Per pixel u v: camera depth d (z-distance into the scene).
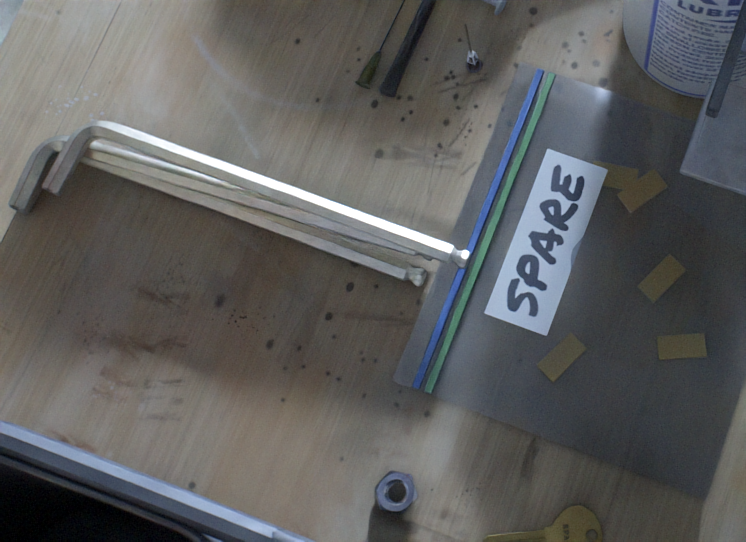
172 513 0.449
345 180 0.618
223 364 0.595
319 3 0.643
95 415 0.590
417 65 0.633
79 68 0.636
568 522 0.571
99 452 0.586
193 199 0.609
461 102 0.628
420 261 0.606
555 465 0.580
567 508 0.573
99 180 0.620
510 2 0.641
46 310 0.603
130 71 0.635
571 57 0.633
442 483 0.579
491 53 0.634
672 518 0.573
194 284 0.605
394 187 0.616
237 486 0.580
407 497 0.569
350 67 0.633
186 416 0.589
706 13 0.524
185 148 0.599
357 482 0.580
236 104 0.629
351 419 0.587
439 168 0.619
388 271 0.598
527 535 0.570
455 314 0.595
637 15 0.580
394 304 0.601
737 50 0.382
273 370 0.594
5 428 0.459
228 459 0.583
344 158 0.621
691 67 0.586
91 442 0.587
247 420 0.588
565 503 0.575
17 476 0.509
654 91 0.627
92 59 0.637
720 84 0.379
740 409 0.585
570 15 0.639
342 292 0.603
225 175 0.595
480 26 0.638
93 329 0.601
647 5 0.556
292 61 0.635
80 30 0.641
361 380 0.592
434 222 0.611
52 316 0.603
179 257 0.609
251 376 0.593
